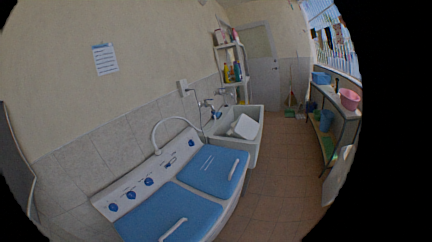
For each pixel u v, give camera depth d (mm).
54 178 217
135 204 383
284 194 517
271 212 433
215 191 379
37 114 213
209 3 1333
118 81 487
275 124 1631
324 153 378
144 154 576
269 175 856
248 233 355
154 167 521
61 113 300
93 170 370
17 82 122
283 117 1683
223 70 1410
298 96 1559
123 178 435
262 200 624
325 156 338
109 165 431
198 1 1066
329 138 420
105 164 418
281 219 281
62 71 297
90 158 371
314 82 837
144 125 585
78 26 313
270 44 1593
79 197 278
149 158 560
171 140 685
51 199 153
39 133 212
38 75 212
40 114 225
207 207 314
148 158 563
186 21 865
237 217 584
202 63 1017
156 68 645
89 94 391
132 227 251
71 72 328
